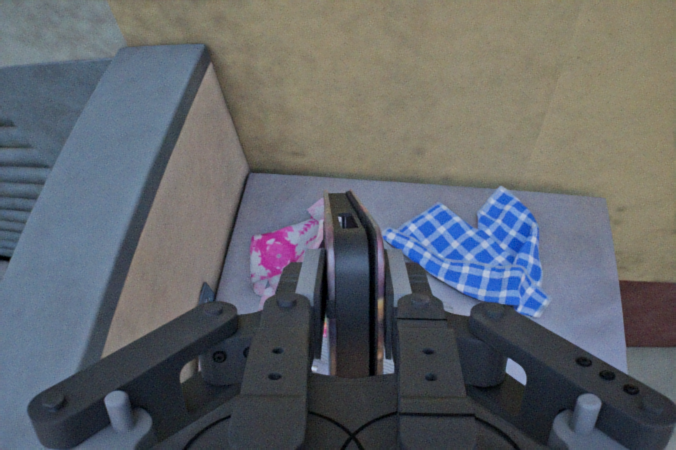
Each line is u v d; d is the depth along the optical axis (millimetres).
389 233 661
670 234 763
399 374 90
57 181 459
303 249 644
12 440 321
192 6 512
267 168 765
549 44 490
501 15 471
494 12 469
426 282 150
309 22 516
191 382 125
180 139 518
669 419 76
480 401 120
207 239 617
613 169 646
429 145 667
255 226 695
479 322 117
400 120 632
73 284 395
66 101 671
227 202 680
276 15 513
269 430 72
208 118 589
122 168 460
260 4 502
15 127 912
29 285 397
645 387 87
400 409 77
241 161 725
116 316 412
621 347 556
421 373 90
